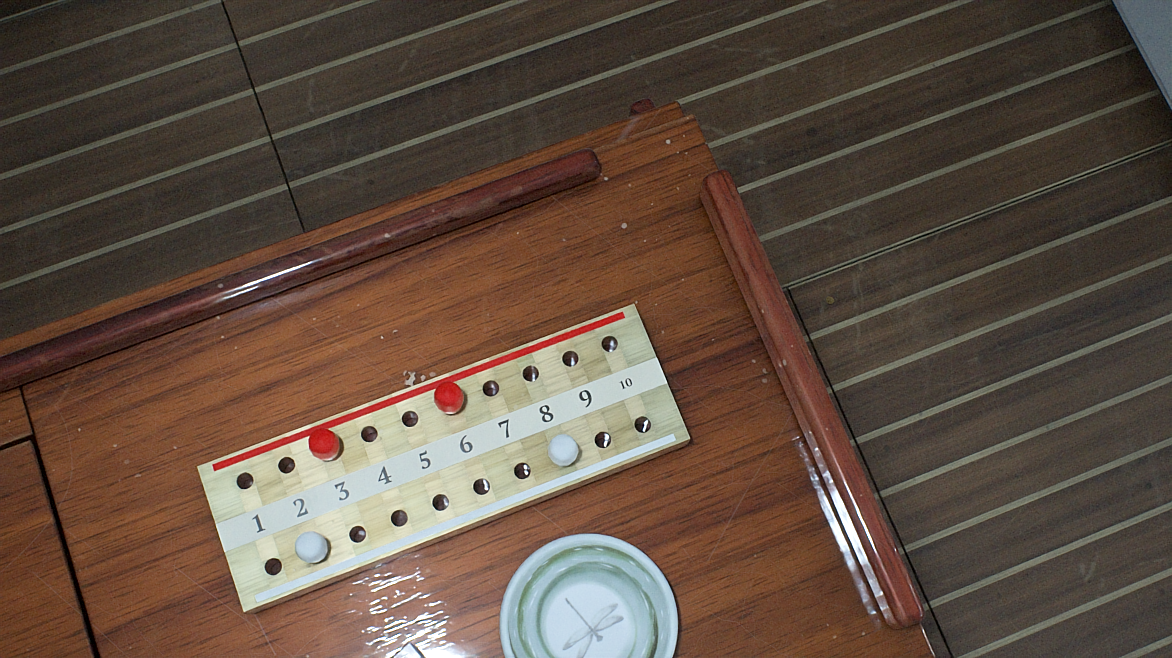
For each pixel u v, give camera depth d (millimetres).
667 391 774
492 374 774
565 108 1651
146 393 790
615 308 811
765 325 785
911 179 1638
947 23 1695
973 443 1555
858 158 1644
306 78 1652
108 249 1588
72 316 823
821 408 768
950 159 1647
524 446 764
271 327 803
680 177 835
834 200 1629
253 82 1649
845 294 1598
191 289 786
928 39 1688
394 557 759
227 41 1662
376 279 812
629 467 782
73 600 758
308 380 795
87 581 761
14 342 818
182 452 782
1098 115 1667
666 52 1674
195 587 762
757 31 1685
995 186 1639
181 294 785
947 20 1696
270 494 753
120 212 1601
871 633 765
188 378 793
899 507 1533
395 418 766
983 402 1568
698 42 1679
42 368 775
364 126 1638
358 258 801
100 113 1633
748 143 1645
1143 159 1653
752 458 790
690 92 1661
